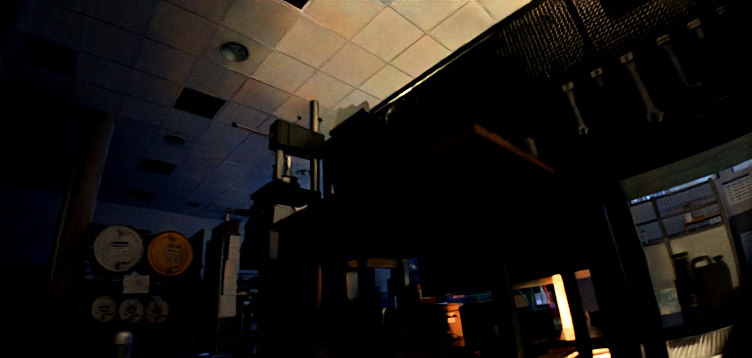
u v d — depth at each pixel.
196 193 7.420
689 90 1.060
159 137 5.207
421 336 1.191
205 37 3.505
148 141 5.284
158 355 4.509
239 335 4.599
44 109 4.231
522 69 1.589
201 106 4.584
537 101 1.499
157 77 3.975
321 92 4.535
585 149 1.302
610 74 1.302
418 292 2.317
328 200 1.412
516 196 1.388
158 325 3.931
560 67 1.449
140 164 5.956
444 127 1.729
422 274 1.857
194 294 4.463
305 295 2.488
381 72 4.261
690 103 1.068
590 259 1.221
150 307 3.937
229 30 3.458
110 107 4.391
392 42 3.812
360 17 3.460
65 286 3.507
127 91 4.139
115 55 3.562
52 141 4.970
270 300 2.990
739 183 5.472
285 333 1.524
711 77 1.024
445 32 3.730
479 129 0.972
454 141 0.999
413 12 3.449
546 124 1.446
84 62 3.582
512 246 1.523
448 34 3.760
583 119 1.332
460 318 2.082
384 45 3.845
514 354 0.762
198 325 4.292
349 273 2.629
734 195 5.511
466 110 1.600
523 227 1.506
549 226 1.253
